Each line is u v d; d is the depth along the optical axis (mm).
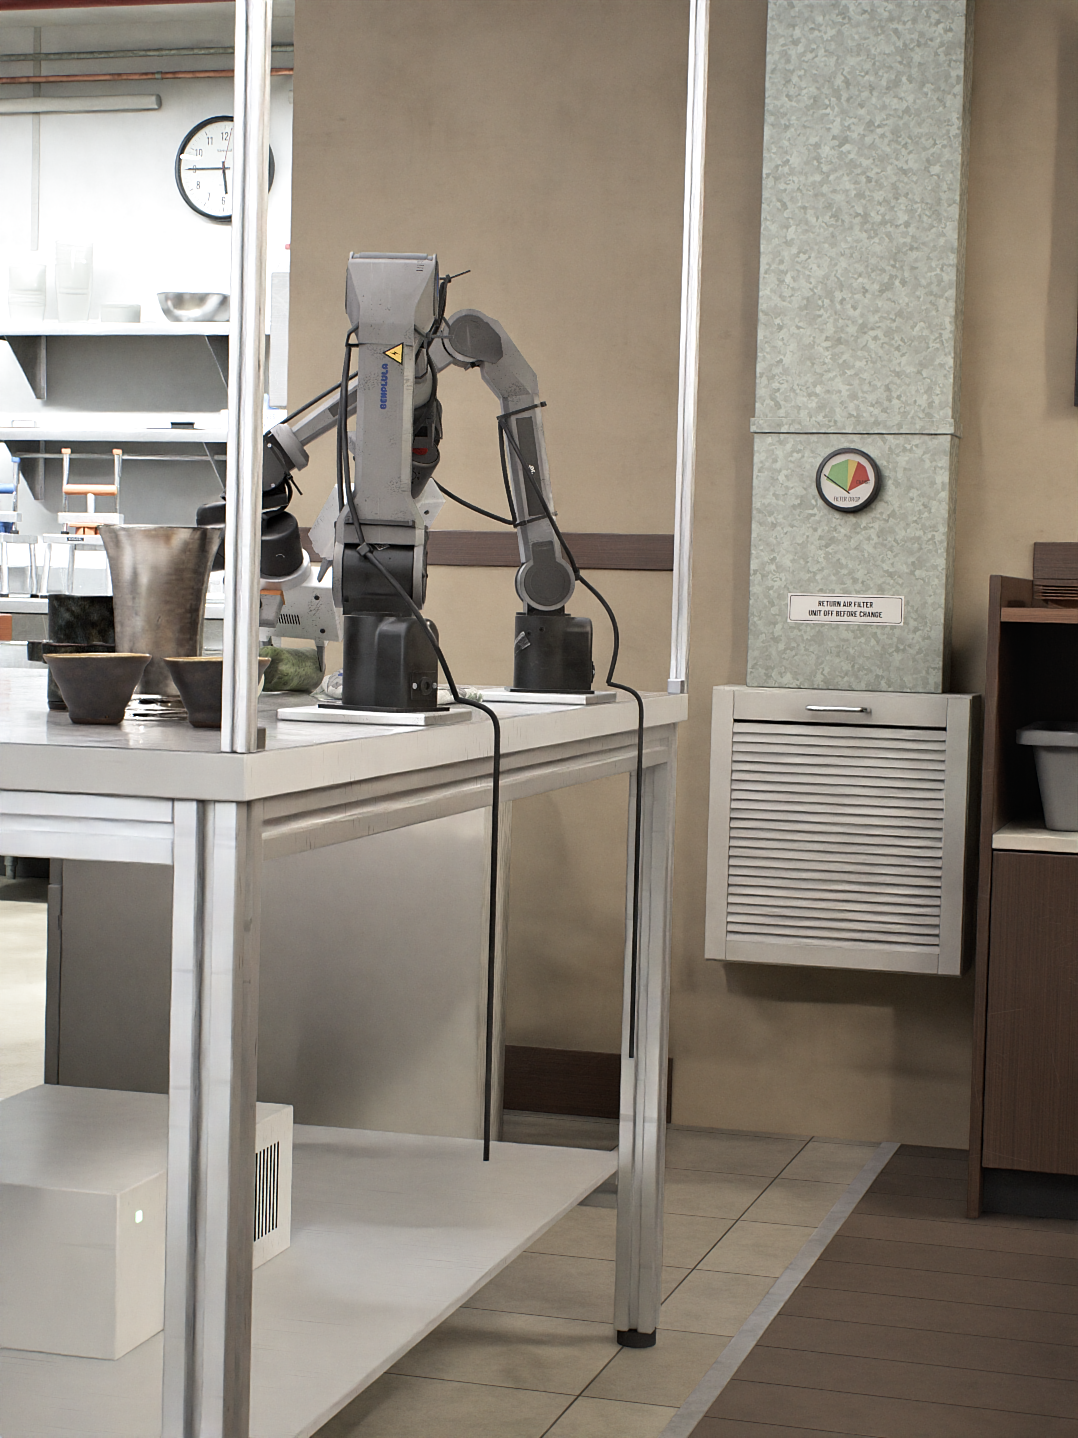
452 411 4654
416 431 2632
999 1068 3926
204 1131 1855
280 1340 2406
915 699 4297
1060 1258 3719
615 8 4536
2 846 1877
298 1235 2797
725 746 4393
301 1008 3672
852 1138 4504
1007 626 4003
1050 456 4356
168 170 7920
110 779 1840
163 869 3670
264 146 1800
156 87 7919
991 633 3900
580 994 4634
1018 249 4356
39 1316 2346
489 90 4608
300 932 3667
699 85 3163
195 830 1834
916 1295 3497
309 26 4700
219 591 7436
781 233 4359
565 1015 4644
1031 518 4370
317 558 4733
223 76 7826
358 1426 2886
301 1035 3674
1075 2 4312
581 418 4586
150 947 3677
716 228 4502
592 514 4588
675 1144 4422
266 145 1801
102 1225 2325
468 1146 3271
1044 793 3991
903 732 4311
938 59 4272
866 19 4303
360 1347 2390
